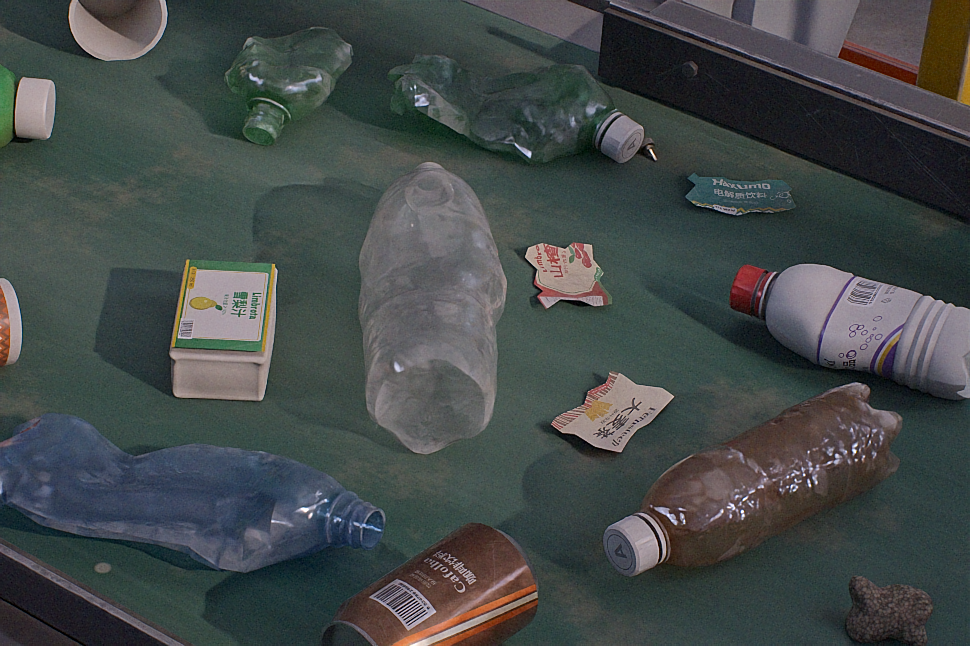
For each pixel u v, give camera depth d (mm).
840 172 1808
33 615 1331
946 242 1739
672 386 1578
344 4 1974
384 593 1305
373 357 1584
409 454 1505
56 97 1828
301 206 1726
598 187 1770
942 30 1956
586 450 1518
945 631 1401
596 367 1590
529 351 1600
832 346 1570
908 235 1743
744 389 1580
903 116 1760
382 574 1412
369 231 1705
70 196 1718
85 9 1922
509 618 1334
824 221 1751
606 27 1870
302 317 1616
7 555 1310
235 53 1898
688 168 1799
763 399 1573
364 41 1926
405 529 1446
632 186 1774
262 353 1523
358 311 1625
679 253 1706
